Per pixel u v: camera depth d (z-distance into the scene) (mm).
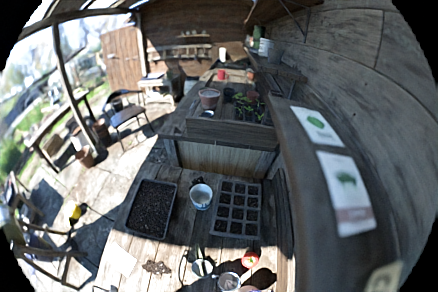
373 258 53
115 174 1490
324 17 210
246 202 500
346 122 226
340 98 241
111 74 2587
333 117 274
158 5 1570
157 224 426
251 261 351
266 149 661
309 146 182
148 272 321
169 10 1678
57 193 1071
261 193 583
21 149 1215
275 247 414
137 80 2967
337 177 139
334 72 249
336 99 258
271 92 548
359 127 184
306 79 395
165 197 505
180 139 690
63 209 958
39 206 781
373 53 100
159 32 2022
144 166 653
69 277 414
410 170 54
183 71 2650
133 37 2156
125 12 1254
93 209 1104
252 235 416
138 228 402
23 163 1115
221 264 375
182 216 497
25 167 1079
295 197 136
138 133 2075
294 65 502
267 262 375
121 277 282
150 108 2664
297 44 445
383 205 98
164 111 2572
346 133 225
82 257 675
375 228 78
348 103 214
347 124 222
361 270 50
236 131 610
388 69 78
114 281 257
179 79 2703
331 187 130
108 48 2084
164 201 493
